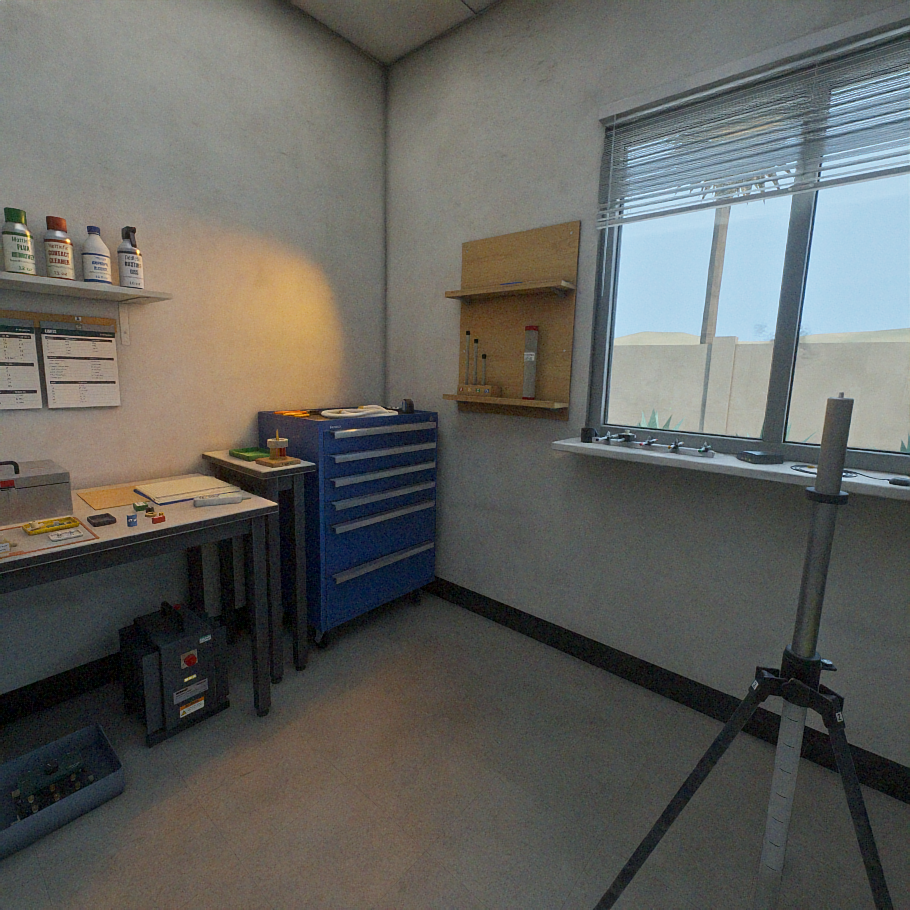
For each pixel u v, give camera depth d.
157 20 1.591
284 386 2.096
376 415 1.948
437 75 2.110
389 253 2.417
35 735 1.461
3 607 1.470
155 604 1.800
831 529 0.737
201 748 1.429
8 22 1.331
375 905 1.024
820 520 0.740
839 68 1.273
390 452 1.956
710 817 1.250
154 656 1.406
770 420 1.452
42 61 1.392
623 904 1.039
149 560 1.766
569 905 1.034
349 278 2.286
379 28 2.040
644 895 1.058
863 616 1.334
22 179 1.390
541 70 1.793
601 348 1.774
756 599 1.501
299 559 1.737
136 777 1.323
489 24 1.917
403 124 2.269
